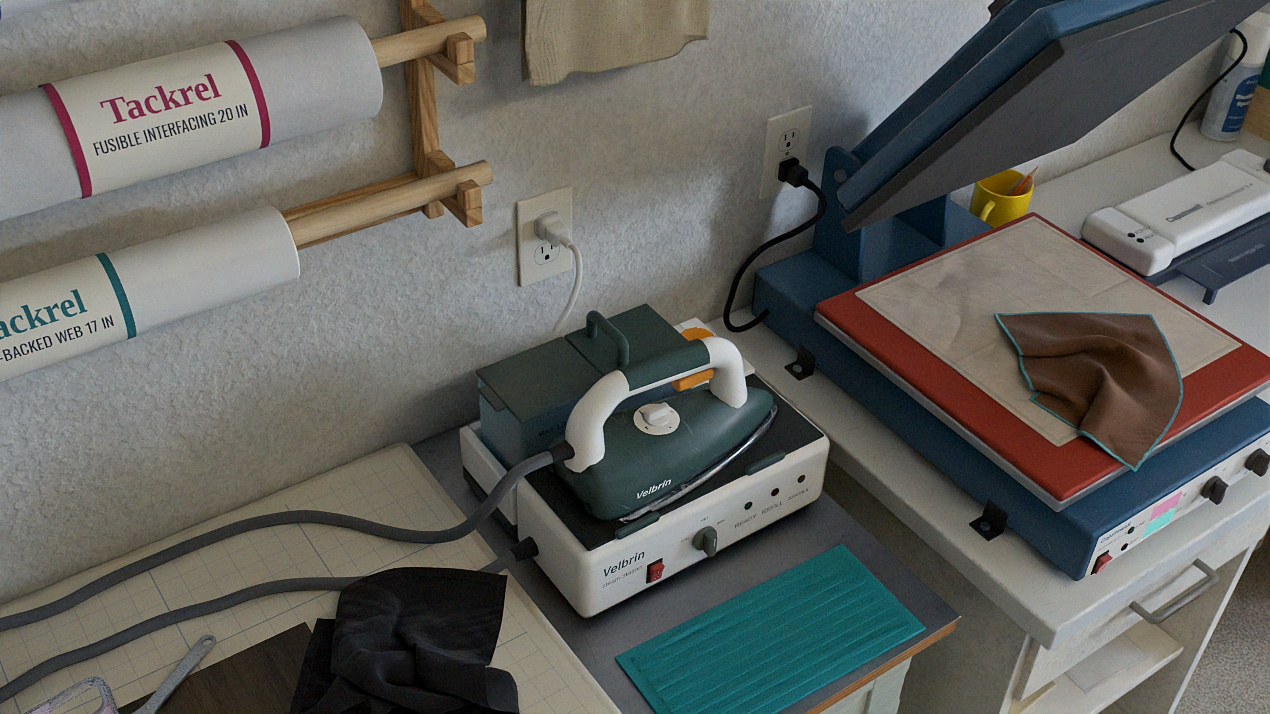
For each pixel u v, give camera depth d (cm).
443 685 117.5
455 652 124.6
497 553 137.9
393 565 133.4
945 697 156.5
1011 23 130.9
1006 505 140.5
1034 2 127.6
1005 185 186.3
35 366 105.0
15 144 94.1
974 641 147.8
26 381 117.7
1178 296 178.4
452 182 122.5
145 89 98.7
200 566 132.4
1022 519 139.1
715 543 131.8
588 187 145.4
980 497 143.6
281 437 139.1
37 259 111.9
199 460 134.3
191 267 109.0
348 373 139.7
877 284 156.5
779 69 153.1
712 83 147.9
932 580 150.5
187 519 137.7
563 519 127.2
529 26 118.3
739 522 136.2
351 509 139.2
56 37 102.7
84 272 105.6
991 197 179.9
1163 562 140.7
